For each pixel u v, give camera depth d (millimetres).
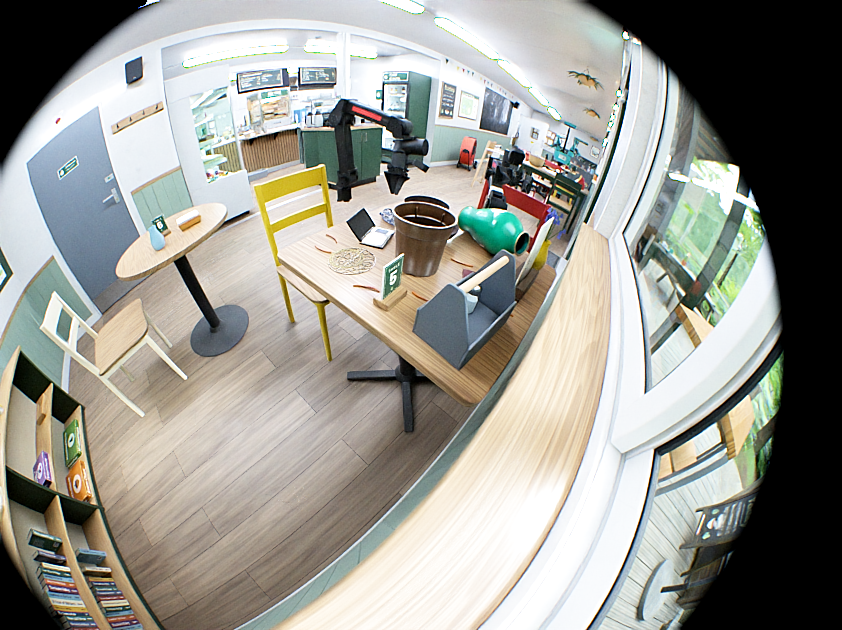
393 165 695
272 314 1581
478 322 544
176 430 1090
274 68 2426
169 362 1126
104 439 971
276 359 1379
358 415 1203
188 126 1318
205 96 1300
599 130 2955
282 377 1313
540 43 642
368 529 896
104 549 524
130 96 562
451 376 469
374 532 692
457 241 770
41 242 647
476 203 2920
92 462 858
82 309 1386
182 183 1632
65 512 431
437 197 2916
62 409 855
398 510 697
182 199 1743
